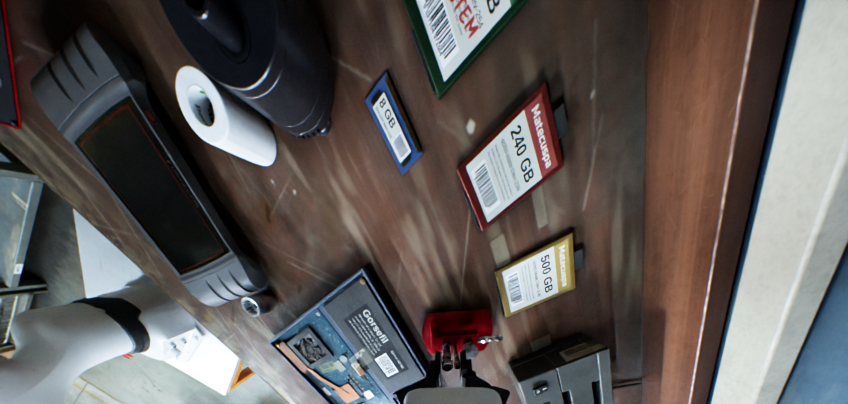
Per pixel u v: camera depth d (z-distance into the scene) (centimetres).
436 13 18.9
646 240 26.6
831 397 18.6
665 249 24.7
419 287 32.7
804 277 15.9
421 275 31.8
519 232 27.7
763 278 17.8
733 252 20.2
